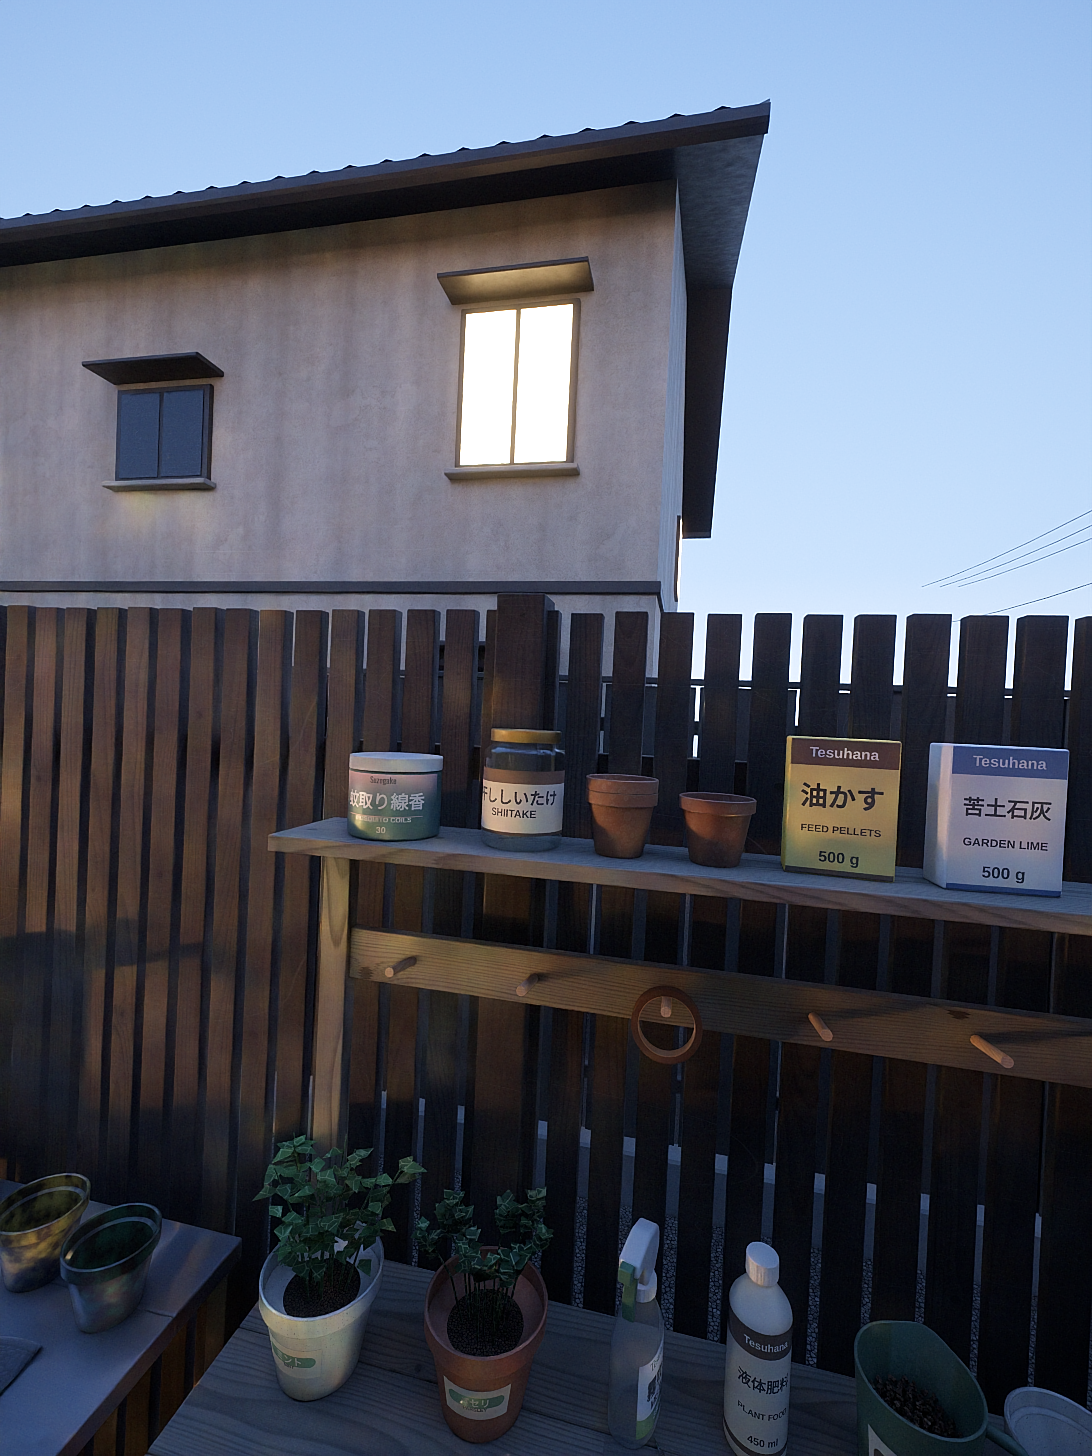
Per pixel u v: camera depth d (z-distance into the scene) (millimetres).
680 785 856
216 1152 1016
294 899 985
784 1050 830
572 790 888
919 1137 796
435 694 948
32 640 1102
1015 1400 669
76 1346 787
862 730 806
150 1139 1042
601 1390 742
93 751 1065
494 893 890
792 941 826
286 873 988
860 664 807
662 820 862
